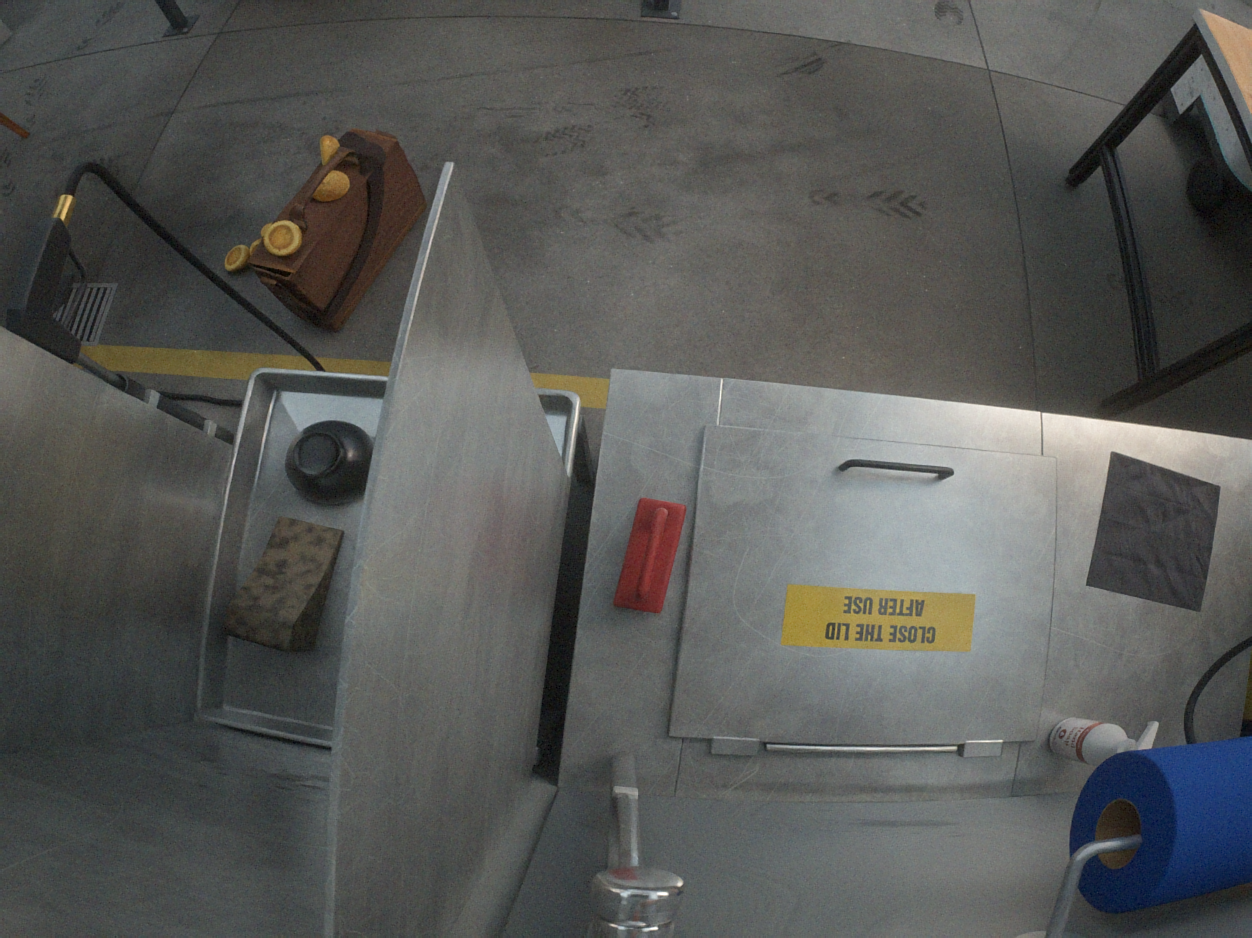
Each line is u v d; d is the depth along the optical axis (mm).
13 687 589
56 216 638
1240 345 1101
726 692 996
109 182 713
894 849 683
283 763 837
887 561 1039
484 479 468
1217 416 1626
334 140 1376
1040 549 1040
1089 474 1082
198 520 983
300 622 994
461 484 407
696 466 1088
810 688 996
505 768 691
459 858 477
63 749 645
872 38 1911
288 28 1939
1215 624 1016
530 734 897
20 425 608
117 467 784
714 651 1010
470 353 390
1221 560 1043
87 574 731
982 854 643
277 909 410
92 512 739
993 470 1071
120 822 492
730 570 1037
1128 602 1031
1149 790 415
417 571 336
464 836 493
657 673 1016
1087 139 1835
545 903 503
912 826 776
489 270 406
